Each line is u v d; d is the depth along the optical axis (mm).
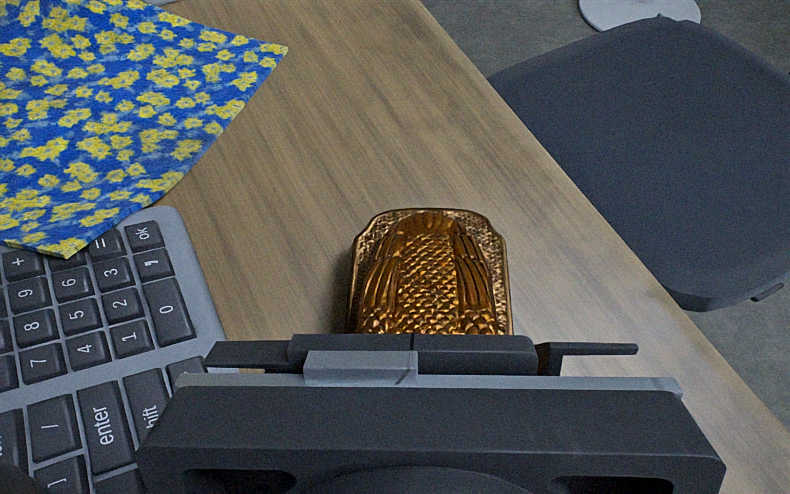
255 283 304
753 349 1069
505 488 96
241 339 287
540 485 99
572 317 304
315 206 332
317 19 416
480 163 355
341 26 413
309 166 346
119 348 261
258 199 332
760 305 1118
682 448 95
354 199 336
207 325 277
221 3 419
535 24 1517
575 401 107
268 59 386
